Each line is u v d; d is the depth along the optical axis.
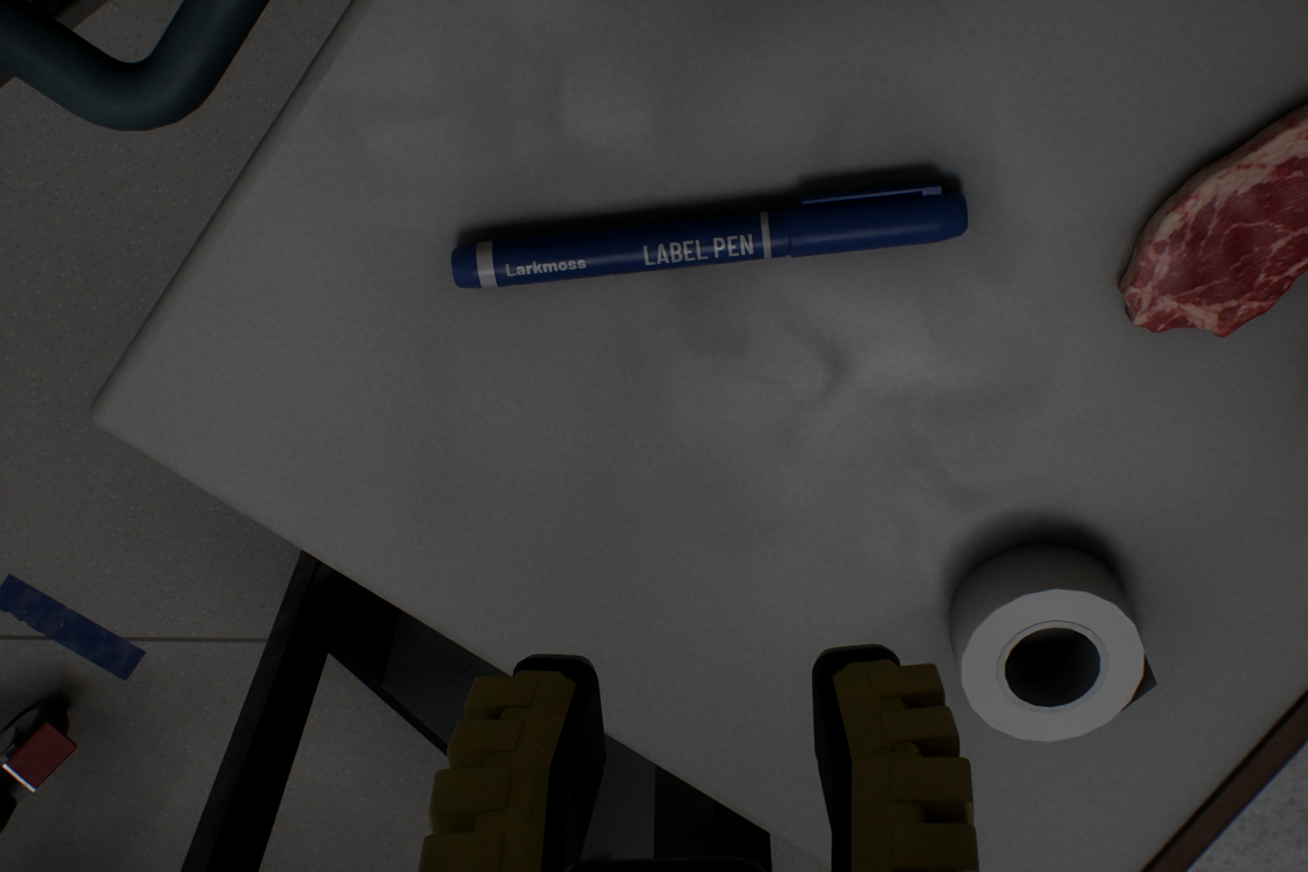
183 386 0.490
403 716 1.471
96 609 1.594
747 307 0.475
